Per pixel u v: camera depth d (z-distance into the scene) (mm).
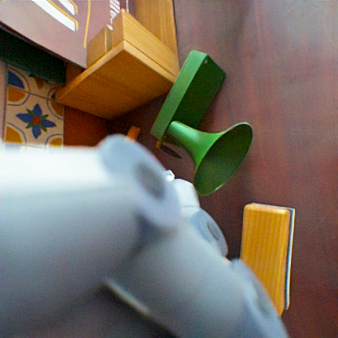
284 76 269
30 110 378
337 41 244
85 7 355
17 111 361
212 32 344
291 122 259
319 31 254
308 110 249
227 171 293
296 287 239
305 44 259
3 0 266
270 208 230
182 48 381
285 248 221
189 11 379
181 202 83
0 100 349
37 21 287
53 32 302
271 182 267
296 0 274
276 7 286
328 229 227
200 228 72
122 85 355
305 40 260
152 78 341
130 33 289
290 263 243
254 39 299
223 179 293
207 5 356
